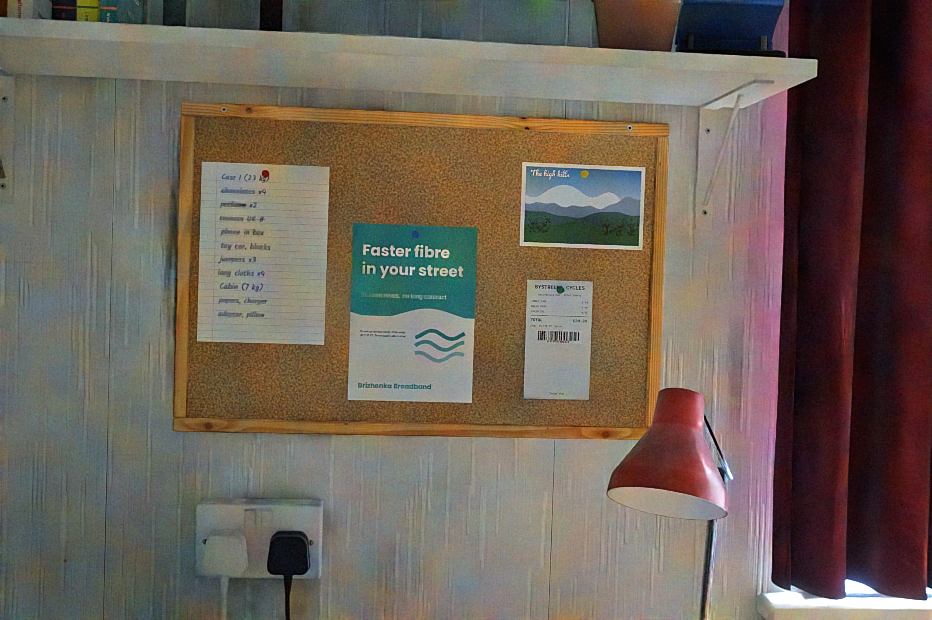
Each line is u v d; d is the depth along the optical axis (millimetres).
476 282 1337
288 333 1317
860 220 1263
